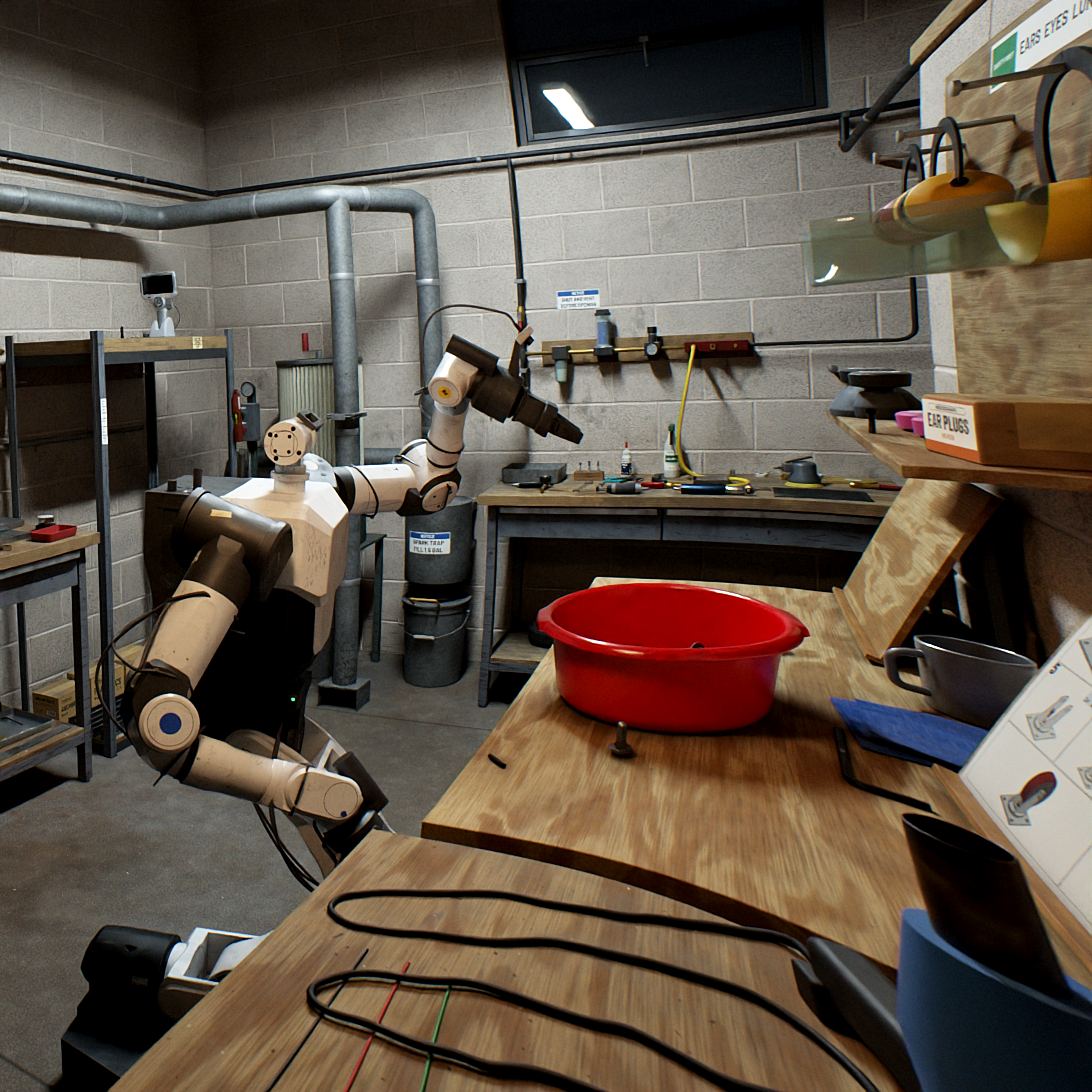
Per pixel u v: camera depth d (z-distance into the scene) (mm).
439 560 3689
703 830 886
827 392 2988
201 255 4829
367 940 772
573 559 3661
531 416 1493
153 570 1492
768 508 2669
